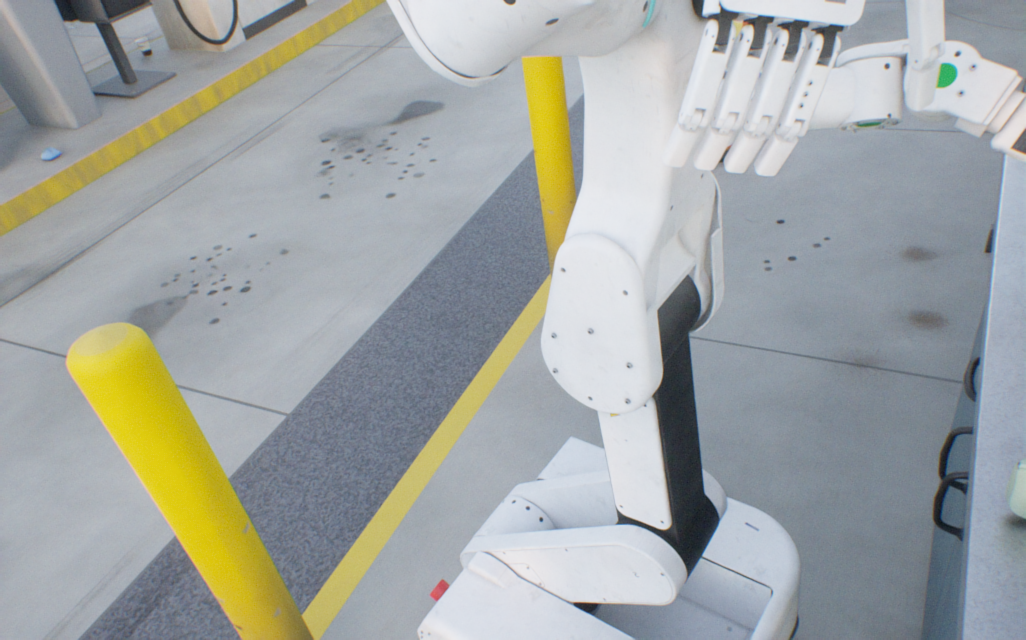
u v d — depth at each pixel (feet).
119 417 3.912
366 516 7.033
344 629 6.200
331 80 15.805
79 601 6.813
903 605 5.696
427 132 13.243
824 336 7.953
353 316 9.449
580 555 4.278
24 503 7.829
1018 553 2.523
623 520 4.118
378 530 6.889
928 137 10.617
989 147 10.191
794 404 7.308
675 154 1.584
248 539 4.736
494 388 8.081
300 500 7.301
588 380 3.287
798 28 1.442
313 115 14.533
